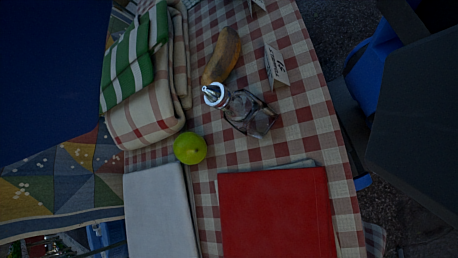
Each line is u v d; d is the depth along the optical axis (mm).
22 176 298
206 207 325
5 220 258
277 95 288
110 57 368
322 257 211
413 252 603
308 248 222
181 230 312
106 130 519
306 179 238
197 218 332
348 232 208
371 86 275
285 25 299
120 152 577
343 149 228
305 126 258
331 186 228
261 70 310
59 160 402
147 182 398
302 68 273
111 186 510
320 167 229
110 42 624
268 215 257
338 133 234
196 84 387
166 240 343
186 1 468
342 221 214
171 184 340
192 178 352
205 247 313
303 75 271
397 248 640
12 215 268
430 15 151
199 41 407
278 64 271
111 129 423
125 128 396
